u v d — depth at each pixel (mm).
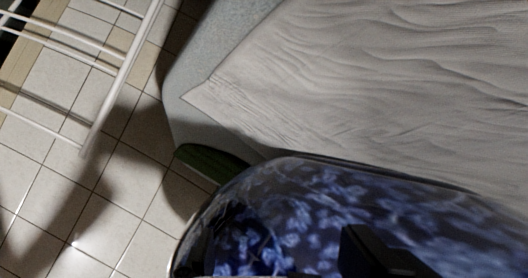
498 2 113
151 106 745
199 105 328
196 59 237
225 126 333
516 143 163
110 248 797
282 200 210
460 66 133
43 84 798
